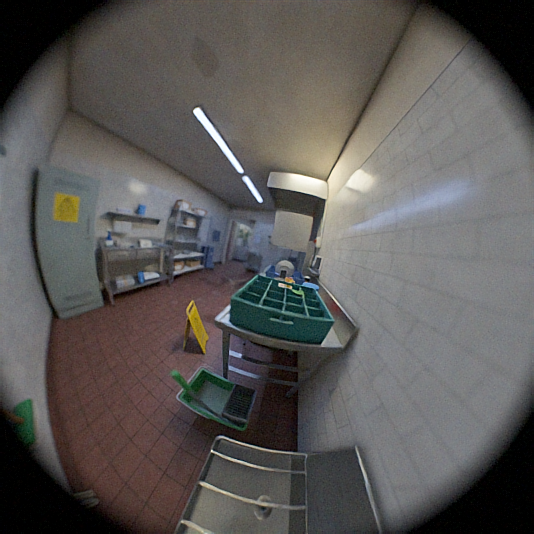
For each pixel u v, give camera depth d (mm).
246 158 1482
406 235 228
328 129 600
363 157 460
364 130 339
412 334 127
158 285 1814
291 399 563
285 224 1877
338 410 187
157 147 810
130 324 679
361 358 285
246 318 509
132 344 502
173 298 1673
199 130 745
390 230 322
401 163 178
